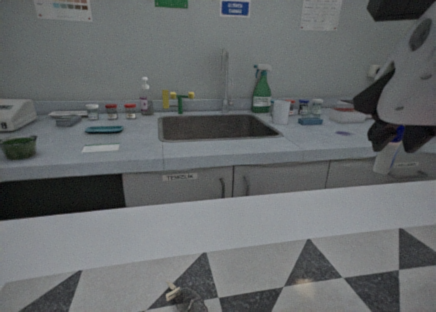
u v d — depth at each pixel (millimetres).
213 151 833
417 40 205
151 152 815
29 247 581
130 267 528
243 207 738
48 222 663
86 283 492
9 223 659
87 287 484
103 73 1262
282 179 923
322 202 772
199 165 807
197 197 881
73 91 1265
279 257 560
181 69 1325
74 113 1253
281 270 528
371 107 258
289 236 626
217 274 515
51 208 1451
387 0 223
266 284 495
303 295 476
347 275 521
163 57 1289
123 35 1222
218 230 642
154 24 1231
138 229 640
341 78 1516
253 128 1302
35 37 1163
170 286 476
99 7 1167
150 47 1262
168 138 1298
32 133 974
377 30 1457
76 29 1180
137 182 819
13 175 710
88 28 1187
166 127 1273
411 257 575
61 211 1469
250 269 528
